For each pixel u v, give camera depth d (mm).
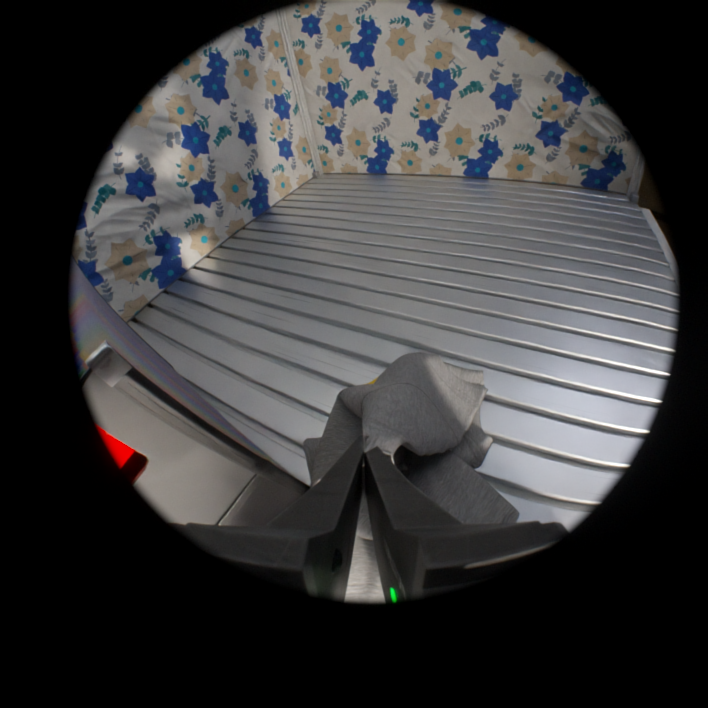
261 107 621
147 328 452
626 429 223
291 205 722
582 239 446
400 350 334
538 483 210
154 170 442
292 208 706
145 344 275
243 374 340
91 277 379
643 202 1930
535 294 370
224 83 514
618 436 219
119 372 75
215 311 459
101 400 71
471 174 693
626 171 516
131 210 423
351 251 513
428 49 530
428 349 338
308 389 312
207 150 529
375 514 76
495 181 664
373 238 537
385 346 342
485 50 487
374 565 174
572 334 313
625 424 225
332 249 528
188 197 518
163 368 214
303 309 413
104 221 382
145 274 471
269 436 288
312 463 230
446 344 331
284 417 290
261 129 640
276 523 55
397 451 197
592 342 300
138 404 83
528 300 369
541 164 602
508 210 548
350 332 367
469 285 401
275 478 168
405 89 612
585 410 246
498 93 539
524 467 222
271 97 639
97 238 377
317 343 368
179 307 463
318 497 66
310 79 678
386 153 750
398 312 381
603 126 481
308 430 276
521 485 211
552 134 547
